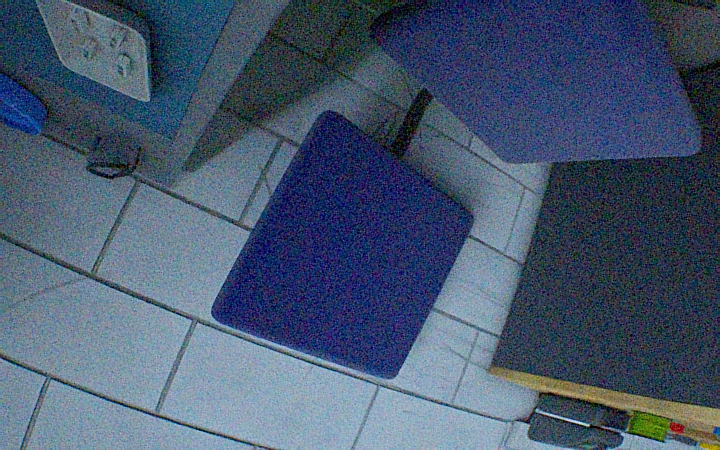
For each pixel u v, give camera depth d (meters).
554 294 1.061
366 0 1.070
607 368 0.850
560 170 1.233
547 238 1.164
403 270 0.913
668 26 0.985
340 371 0.978
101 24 0.308
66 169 0.772
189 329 0.855
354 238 0.835
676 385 0.712
